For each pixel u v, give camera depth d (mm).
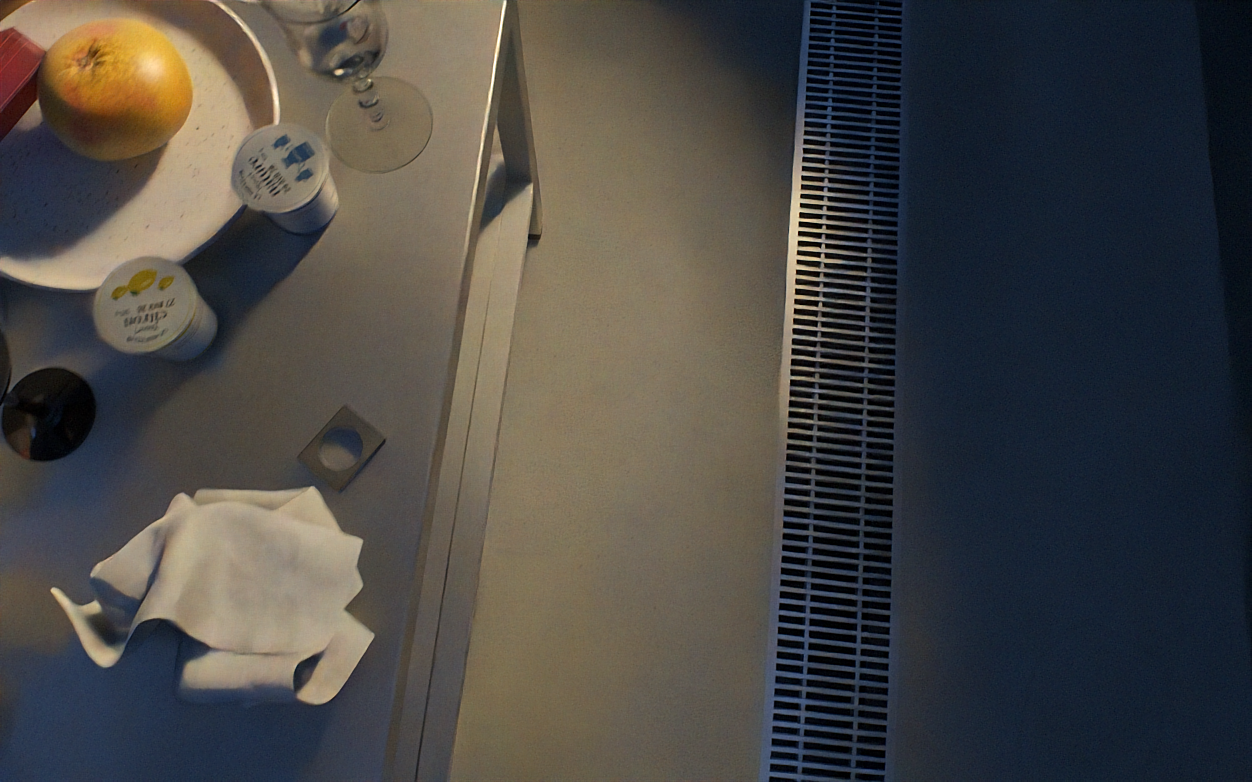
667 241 1634
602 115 1708
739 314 1593
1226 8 1760
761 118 1701
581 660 1434
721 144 1687
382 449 670
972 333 1578
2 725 617
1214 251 1615
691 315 1594
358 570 645
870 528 1487
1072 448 1519
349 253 714
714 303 1599
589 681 1425
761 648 1436
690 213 1649
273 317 700
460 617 1217
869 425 1655
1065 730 1393
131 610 588
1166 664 1418
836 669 1426
